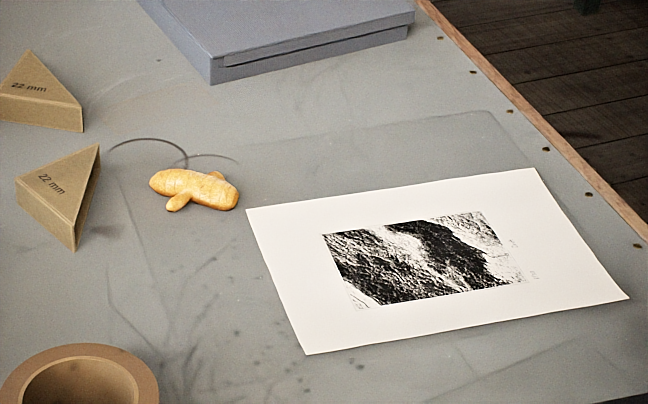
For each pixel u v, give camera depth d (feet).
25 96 3.944
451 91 4.273
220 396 3.111
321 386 3.156
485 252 3.601
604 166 9.127
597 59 10.326
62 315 3.310
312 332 3.295
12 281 3.405
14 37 4.406
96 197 3.713
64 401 3.035
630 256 3.624
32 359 2.958
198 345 3.248
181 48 4.363
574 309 3.432
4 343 3.218
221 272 3.478
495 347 3.298
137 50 4.378
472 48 4.514
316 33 4.292
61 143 3.919
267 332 3.299
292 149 3.957
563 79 10.049
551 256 3.599
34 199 3.562
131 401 2.965
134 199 3.715
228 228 3.631
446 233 3.660
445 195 3.791
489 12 10.856
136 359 2.976
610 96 9.885
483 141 4.047
